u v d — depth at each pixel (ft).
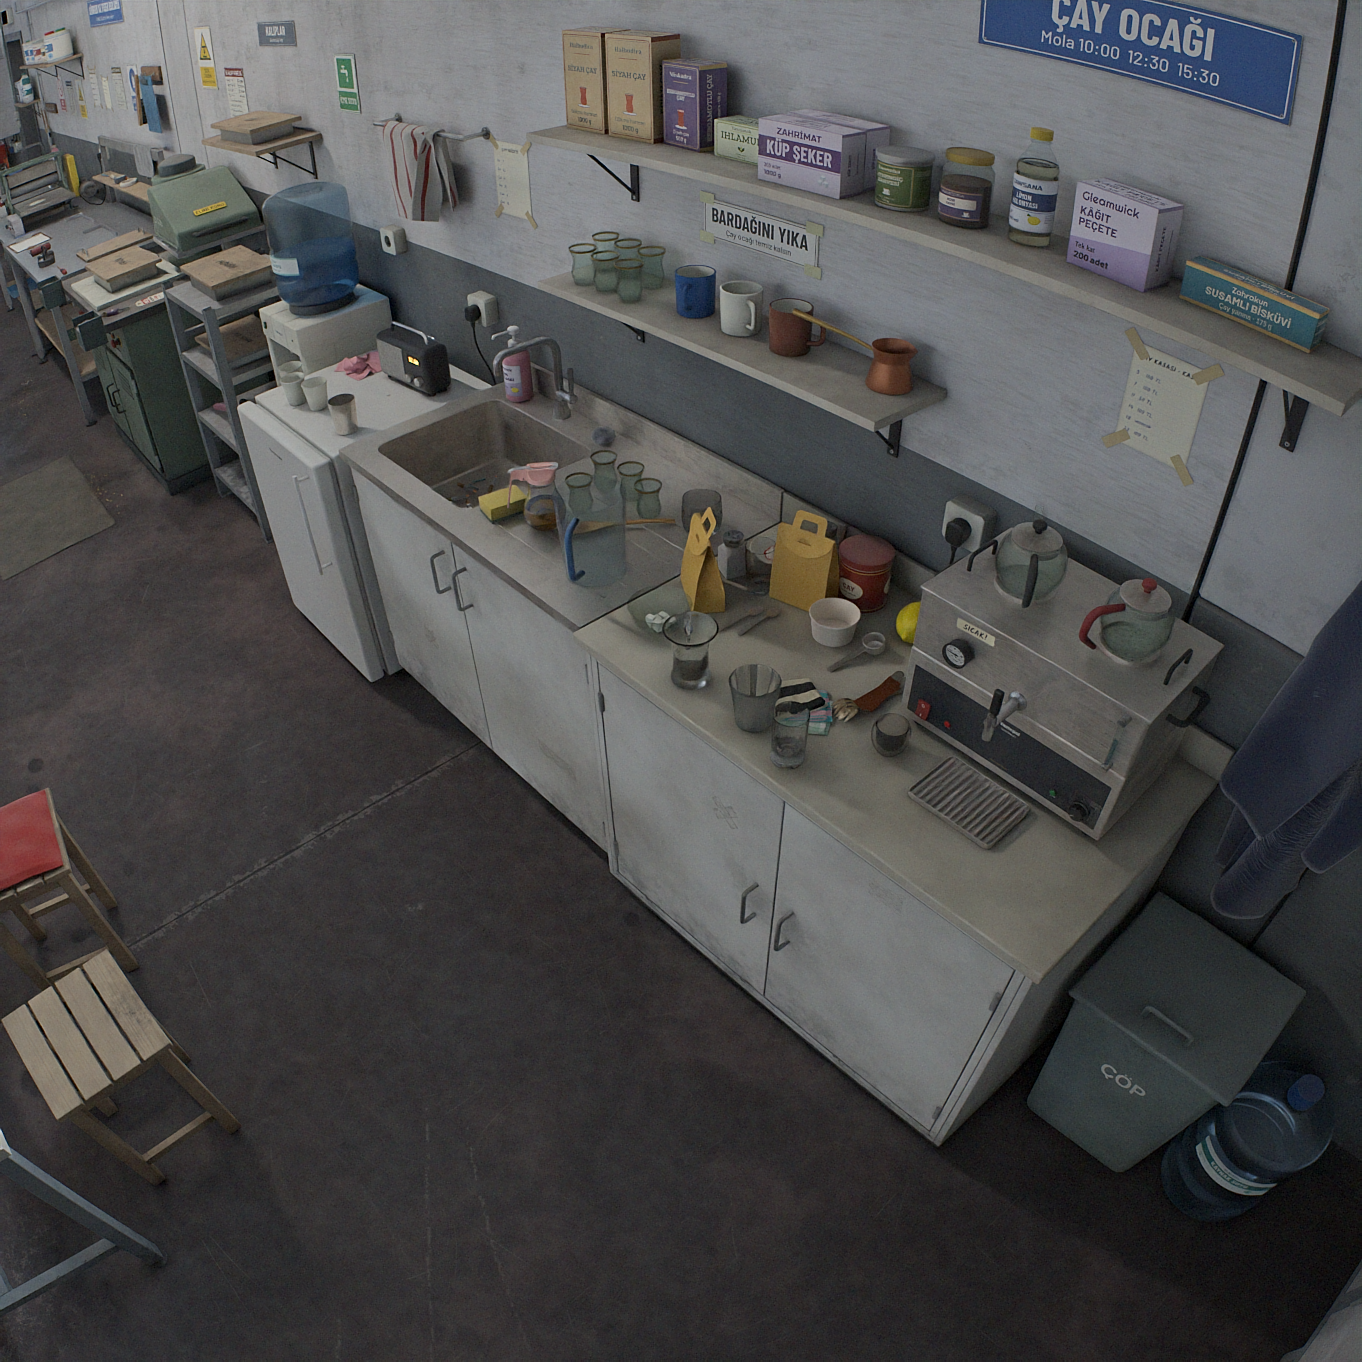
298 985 7.843
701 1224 6.433
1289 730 4.731
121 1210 6.223
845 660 6.357
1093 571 5.420
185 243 11.235
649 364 7.782
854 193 5.035
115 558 12.292
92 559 12.302
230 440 11.687
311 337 9.859
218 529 12.668
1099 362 4.946
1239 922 5.991
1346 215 3.509
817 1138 6.913
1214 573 5.042
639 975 7.981
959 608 5.190
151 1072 7.145
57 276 12.676
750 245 6.332
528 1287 6.062
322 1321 5.763
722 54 5.575
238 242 13.098
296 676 10.568
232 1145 6.742
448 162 8.118
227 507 13.050
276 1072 7.241
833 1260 6.198
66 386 16.507
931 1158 6.746
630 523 7.436
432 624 8.921
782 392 6.873
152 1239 6.082
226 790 9.390
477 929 8.298
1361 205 3.427
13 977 7.687
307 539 9.579
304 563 10.066
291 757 9.714
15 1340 5.249
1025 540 5.044
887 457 6.468
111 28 13.402
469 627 8.291
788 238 6.065
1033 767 5.341
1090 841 5.321
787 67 5.302
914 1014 5.960
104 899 8.210
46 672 10.670
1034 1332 5.667
